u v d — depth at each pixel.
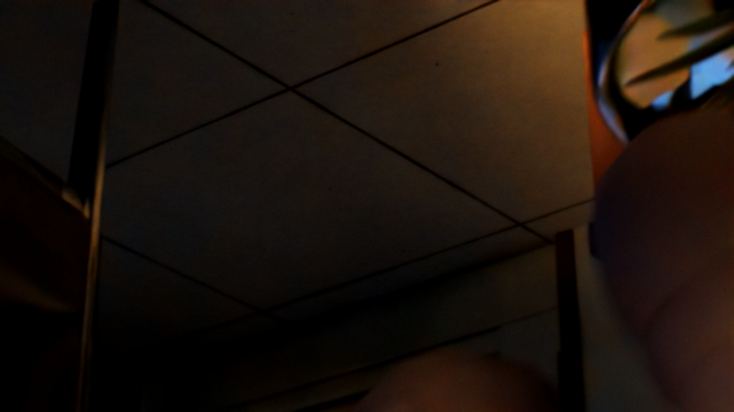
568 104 2.367
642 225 0.091
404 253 2.755
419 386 0.097
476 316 2.729
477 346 2.702
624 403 2.479
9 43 2.252
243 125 2.422
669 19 0.169
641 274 0.091
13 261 1.836
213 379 3.049
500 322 2.693
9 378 1.859
